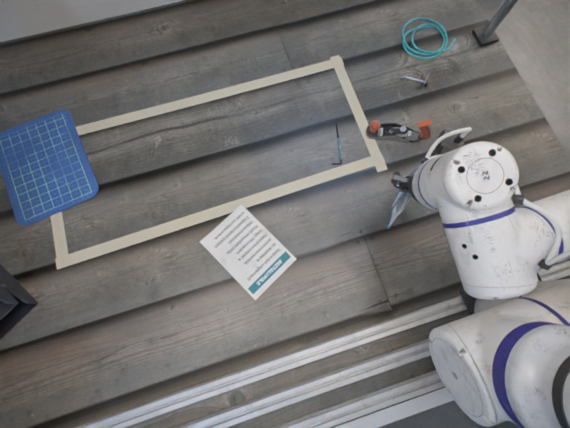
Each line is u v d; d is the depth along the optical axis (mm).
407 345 803
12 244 865
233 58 1021
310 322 816
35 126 953
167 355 795
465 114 971
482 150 467
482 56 1025
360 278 845
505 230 477
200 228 878
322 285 840
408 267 853
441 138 624
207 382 769
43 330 810
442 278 846
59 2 974
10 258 856
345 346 773
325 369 788
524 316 544
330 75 1006
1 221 881
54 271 847
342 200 900
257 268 850
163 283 840
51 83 994
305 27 1053
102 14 1042
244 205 895
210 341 804
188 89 991
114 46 1030
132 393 773
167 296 831
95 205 894
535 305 560
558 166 928
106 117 965
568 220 487
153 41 1036
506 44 1972
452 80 1002
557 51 1959
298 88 993
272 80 1000
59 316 818
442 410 1458
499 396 467
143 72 1006
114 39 1037
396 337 808
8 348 799
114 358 793
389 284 841
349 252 862
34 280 841
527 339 451
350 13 1067
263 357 794
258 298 831
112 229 877
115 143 943
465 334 542
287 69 1011
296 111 973
